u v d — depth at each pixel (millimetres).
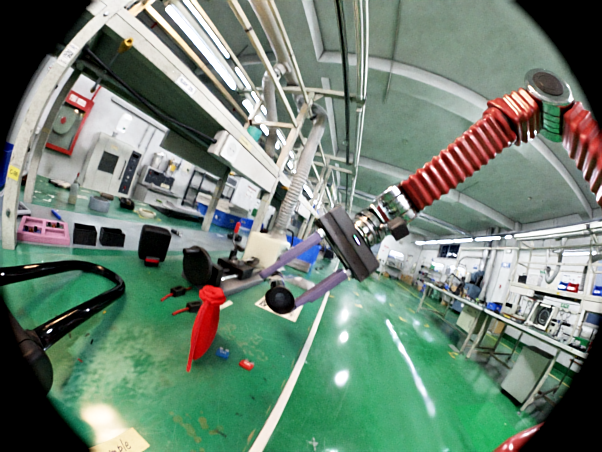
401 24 931
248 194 6134
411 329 2518
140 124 1977
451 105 1489
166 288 305
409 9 691
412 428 547
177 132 653
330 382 1033
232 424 103
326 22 1236
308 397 837
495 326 2603
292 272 900
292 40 1440
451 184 233
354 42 1443
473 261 5285
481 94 1188
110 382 64
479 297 4003
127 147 1593
